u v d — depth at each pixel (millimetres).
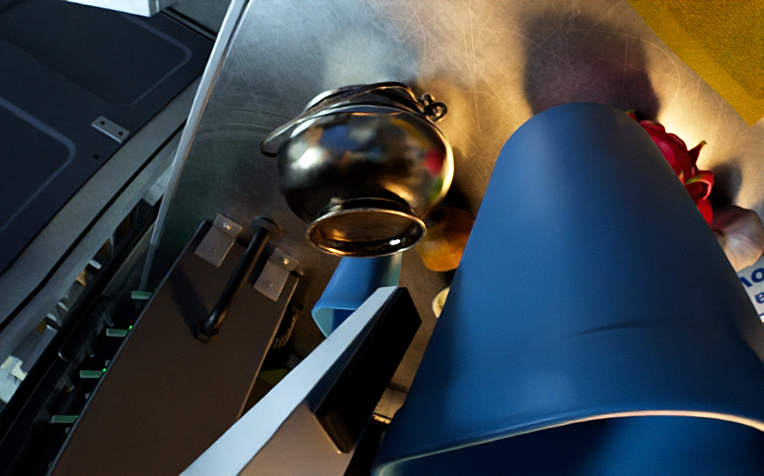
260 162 366
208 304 409
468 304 69
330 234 275
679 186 74
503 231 77
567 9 214
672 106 236
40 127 824
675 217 56
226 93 318
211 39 1266
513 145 107
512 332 53
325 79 290
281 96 309
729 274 53
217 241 444
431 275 426
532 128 104
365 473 840
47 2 1000
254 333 423
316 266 464
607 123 89
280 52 281
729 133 235
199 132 356
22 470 478
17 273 671
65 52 956
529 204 75
